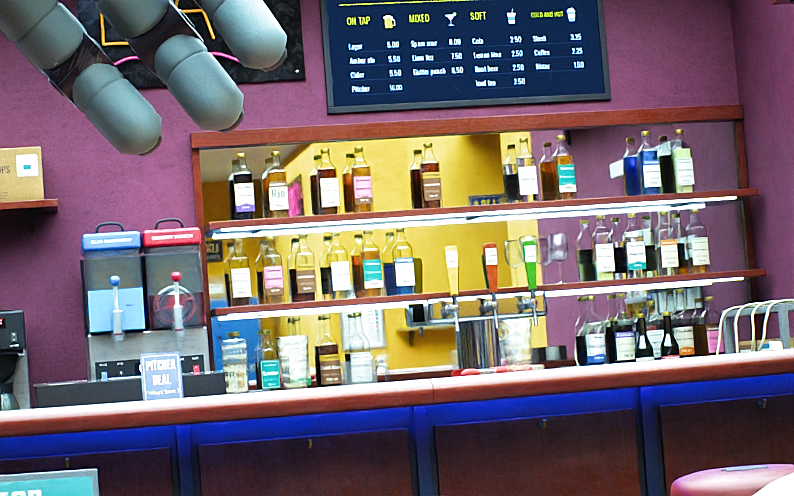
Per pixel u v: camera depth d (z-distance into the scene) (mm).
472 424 5002
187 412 4573
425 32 7476
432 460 4984
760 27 7421
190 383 4952
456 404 5008
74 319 7145
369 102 7413
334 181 7223
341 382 7226
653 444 5083
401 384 4692
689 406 5116
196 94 465
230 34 459
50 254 7146
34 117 7174
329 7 7412
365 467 4940
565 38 7582
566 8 7592
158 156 7251
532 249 7128
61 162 7181
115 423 4543
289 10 7375
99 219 7191
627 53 7634
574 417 5054
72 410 4534
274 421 4915
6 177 6922
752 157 7605
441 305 7161
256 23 457
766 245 7519
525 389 4736
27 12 460
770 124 7393
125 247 6730
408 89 7446
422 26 7476
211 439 4882
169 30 470
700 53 7692
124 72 7237
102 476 4812
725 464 5123
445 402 4705
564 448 5043
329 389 4661
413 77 7453
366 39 7430
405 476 4958
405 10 7468
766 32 7364
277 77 7346
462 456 4990
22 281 7119
